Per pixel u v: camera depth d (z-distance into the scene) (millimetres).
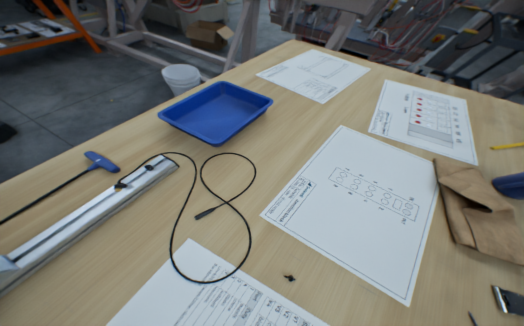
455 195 373
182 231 312
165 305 252
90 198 335
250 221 330
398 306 270
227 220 329
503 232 328
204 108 505
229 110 508
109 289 259
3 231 293
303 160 423
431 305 274
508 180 393
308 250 308
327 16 2269
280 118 507
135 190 318
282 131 476
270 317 253
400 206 369
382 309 267
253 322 248
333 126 502
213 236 311
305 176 396
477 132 530
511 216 352
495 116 585
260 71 652
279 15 2205
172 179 370
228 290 267
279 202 356
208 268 282
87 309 245
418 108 581
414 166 435
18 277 249
